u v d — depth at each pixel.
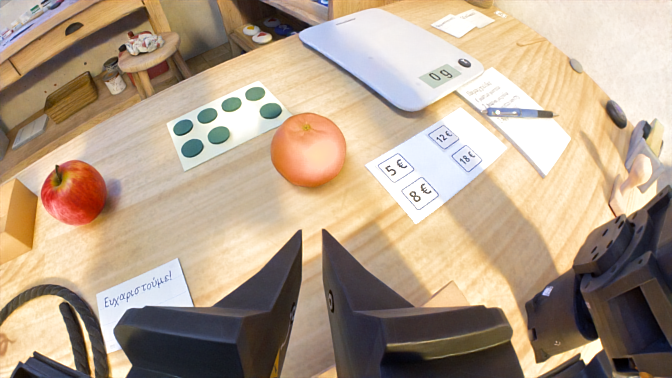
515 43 0.287
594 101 0.172
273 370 0.072
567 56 0.237
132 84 1.619
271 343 0.069
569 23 0.198
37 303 0.233
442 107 0.253
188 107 0.355
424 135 0.237
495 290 0.141
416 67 0.274
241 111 0.322
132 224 0.264
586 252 0.067
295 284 0.097
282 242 0.216
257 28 1.256
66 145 0.386
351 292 0.069
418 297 0.161
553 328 0.082
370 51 0.310
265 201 0.243
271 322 0.068
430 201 0.197
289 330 0.092
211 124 0.321
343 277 0.077
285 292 0.082
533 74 0.241
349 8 0.528
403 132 0.248
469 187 0.194
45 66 1.718
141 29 1.841
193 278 0.216
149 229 0.256
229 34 1.364
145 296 0.215
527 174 0.178
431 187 0.204
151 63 1.000
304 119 0.218
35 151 1.497
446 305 0.109
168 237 0.245
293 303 0.095
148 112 0.373
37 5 1.273
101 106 1.565
